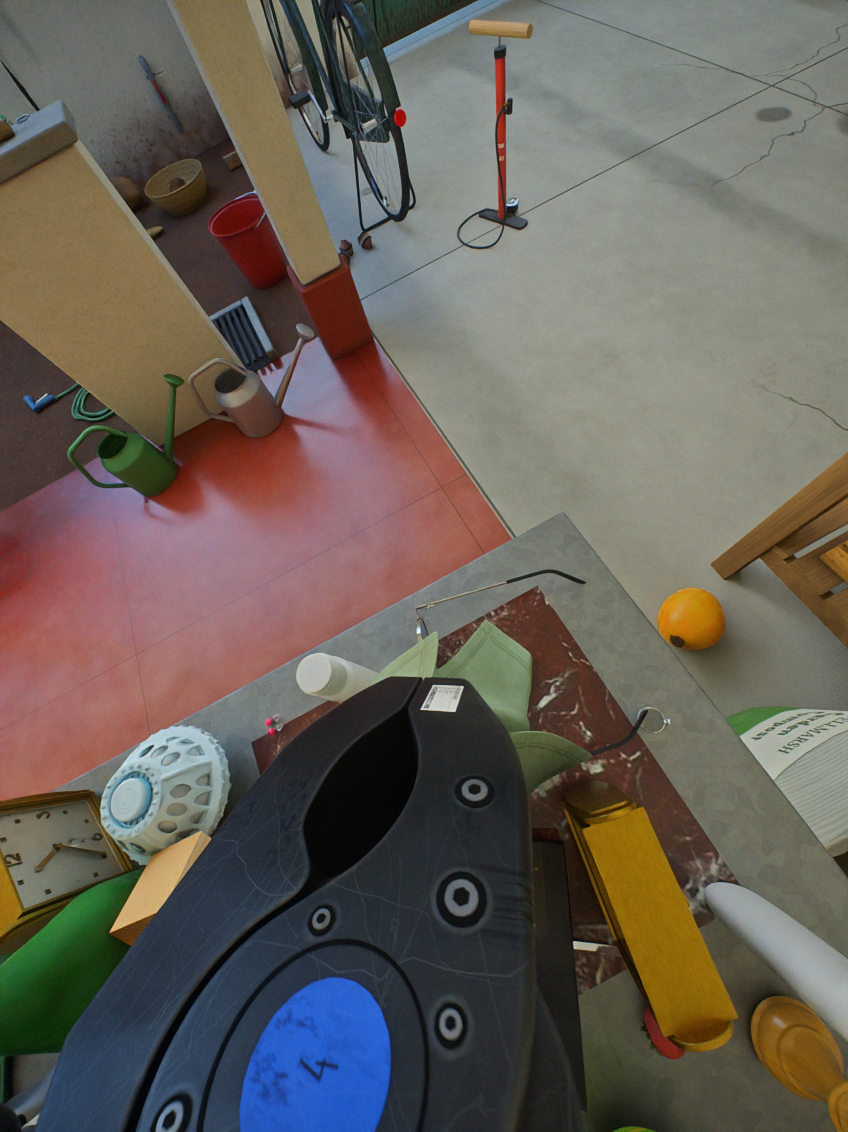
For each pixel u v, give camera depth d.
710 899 0.246
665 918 0.190
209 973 0.058
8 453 1.903
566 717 0.314
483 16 2.696
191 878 0.071
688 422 1.275
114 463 1.438
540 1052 0.056
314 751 0.099
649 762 0.293
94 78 2.292
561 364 1.456
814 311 1.336
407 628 0.367
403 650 0.360
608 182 1.785
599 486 1.253
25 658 1.437
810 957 0.182
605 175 1.807
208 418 1.703
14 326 1.186
